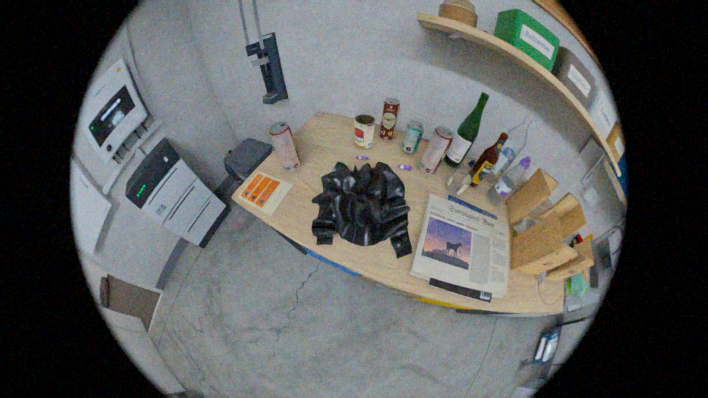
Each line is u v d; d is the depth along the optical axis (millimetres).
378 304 951
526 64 143
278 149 428
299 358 676
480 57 290
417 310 895
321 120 720
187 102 803
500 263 289
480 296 252
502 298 234
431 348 683
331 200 392
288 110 860
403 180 493
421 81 464
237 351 616
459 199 430
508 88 299
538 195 257
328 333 820
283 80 688
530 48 105
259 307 897
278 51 560
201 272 986
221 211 1295
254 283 1013
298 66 604
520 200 341
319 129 671
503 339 527
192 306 755
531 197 288
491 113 402
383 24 353
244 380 439
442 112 512
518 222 355
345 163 540
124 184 402
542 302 169
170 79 550
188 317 668
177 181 783
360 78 557
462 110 463
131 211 482
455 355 593
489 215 388
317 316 898
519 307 200
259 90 812
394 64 458
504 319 656
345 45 463
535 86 220
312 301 966
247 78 761
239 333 727
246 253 1163
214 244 1179
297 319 873
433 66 401
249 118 1089
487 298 243
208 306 806
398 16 311
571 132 181
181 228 869
